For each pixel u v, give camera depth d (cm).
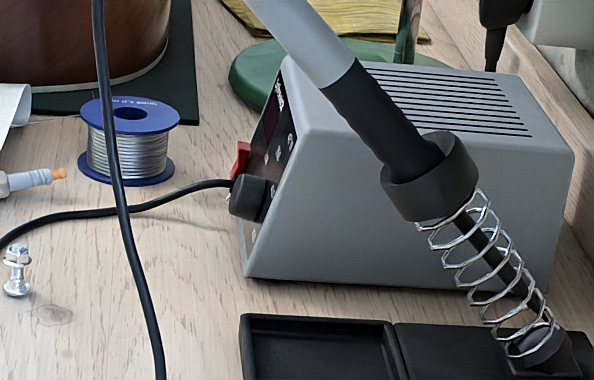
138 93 86.0
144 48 88.3
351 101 51.2
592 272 70.4
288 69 69.5
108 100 51.1
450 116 65.5
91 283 63.2
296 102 65.2
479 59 97.3
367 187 63.0
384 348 59.8
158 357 50.7
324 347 59.5
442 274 65.3
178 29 99.3
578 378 56.6
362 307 64.1
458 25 104.2
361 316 63.3
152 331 51.0
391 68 71.2
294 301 63.9
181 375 56.7
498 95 69.2
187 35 98.2
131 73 87.7
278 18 49.7
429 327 60.5
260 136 70.8
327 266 64.5
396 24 105.1
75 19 83.0
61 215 68.7
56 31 82.8
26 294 61.5
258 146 70.6
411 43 89.3
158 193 73.3
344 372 57.7
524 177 63.5
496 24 78.7
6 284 61.5
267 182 65.8
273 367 57.4
